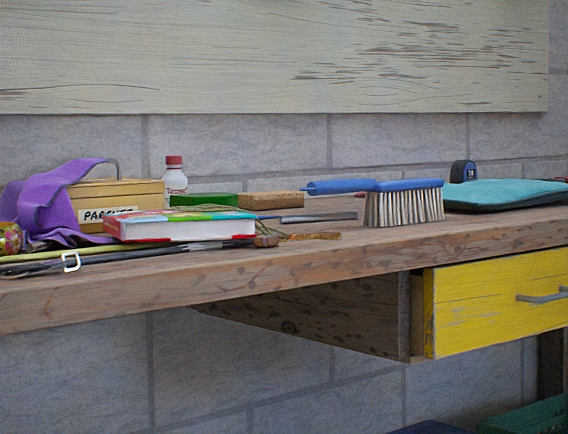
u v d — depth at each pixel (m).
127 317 1.685
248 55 1.800
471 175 2.079
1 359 1.537
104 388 1.662
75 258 1.097
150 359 1.722
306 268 1.122
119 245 1.143
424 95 2.128
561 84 2.503
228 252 1.121
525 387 2.472
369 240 1.216
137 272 0.978
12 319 0.887
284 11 1.851
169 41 1.684
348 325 1.382
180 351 1.761
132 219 1.137
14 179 1.533
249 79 1.805
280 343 1.920
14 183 1.378
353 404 2.066
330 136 1.979
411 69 2.095
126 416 1.695
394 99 2.066
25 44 1.512
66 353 1.611
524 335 1.423
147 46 1.656
